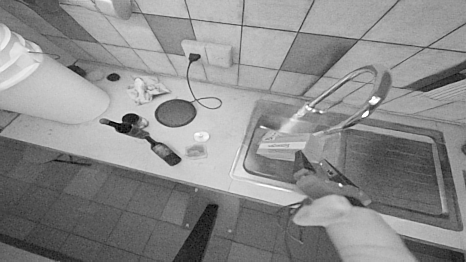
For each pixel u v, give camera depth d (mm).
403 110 580
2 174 1411
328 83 524
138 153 565
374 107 256
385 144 563
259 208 1250
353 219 180
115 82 710
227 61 495
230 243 1156
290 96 652
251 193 500
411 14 285
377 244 153
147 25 451
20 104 428
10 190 1350
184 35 457
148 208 1267
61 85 467
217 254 1130
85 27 520
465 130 574
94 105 590
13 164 1448
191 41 467
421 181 507
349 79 360
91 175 1390
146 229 1205
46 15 506
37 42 703
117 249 1155
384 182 508
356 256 154
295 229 1184
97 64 762
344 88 531
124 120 536
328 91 428
